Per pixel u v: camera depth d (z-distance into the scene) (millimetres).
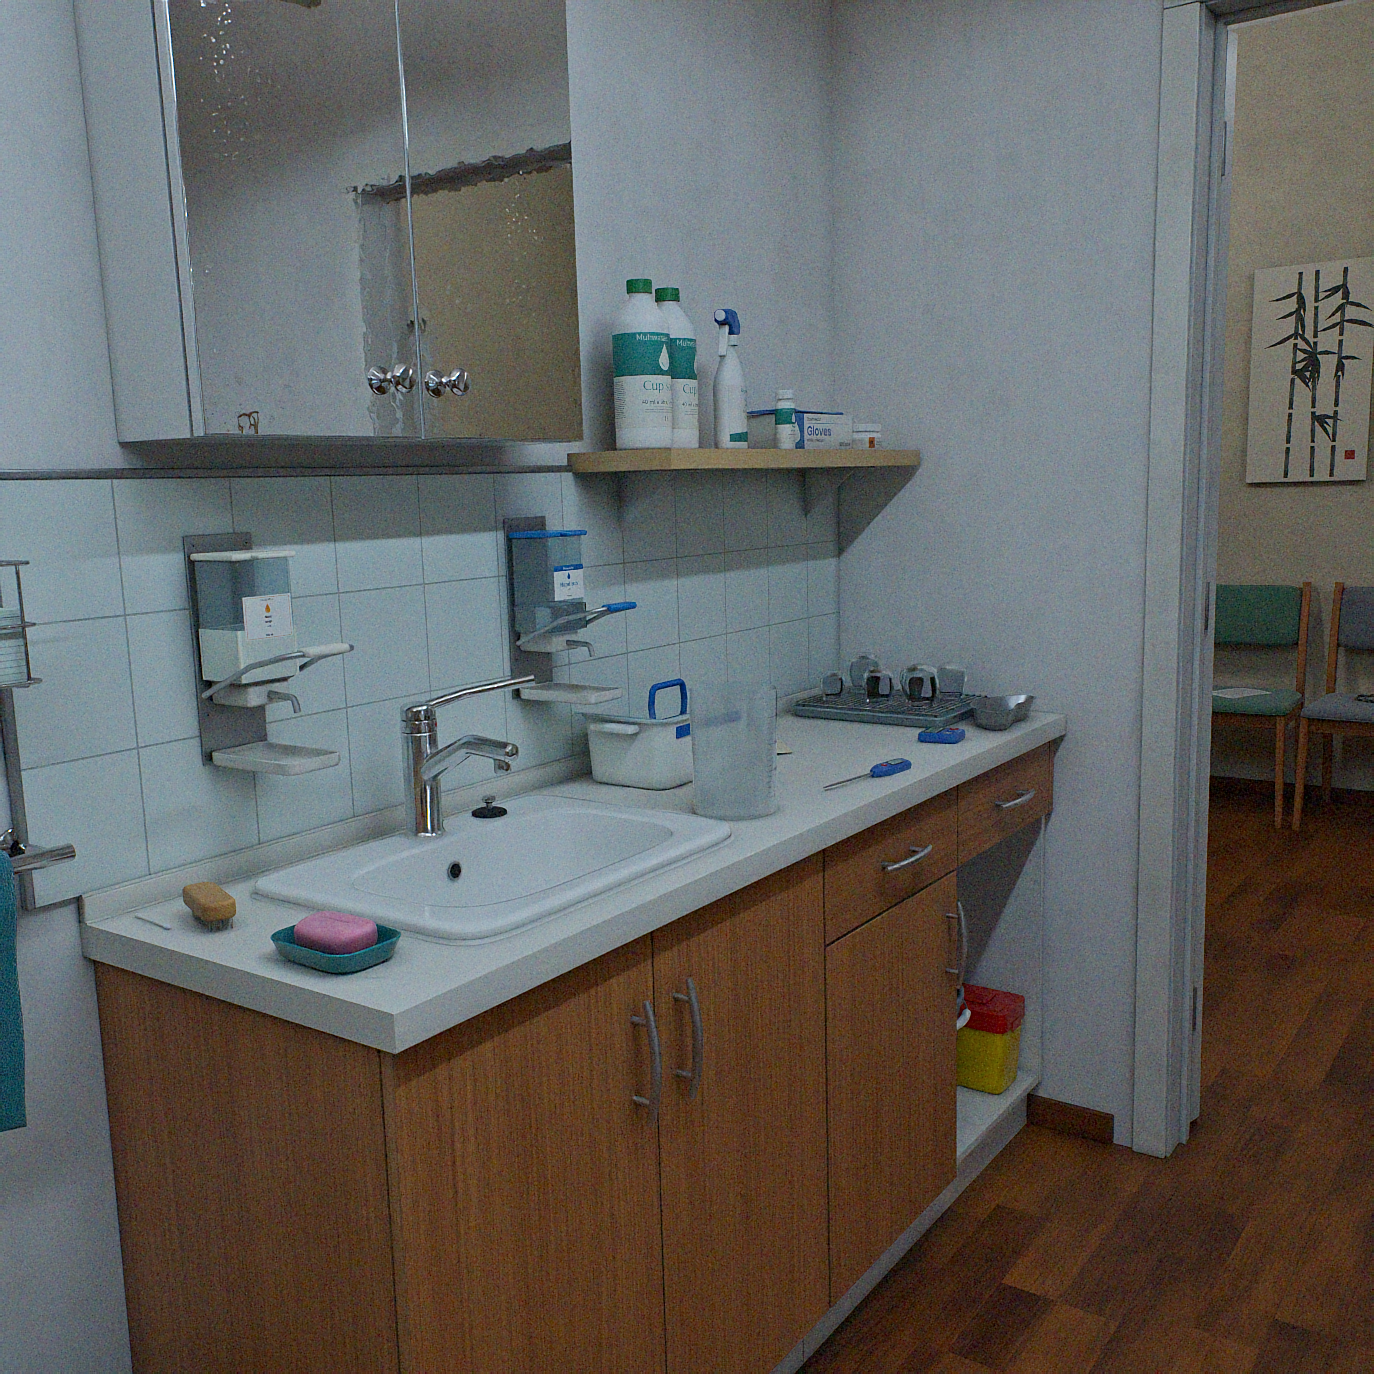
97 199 1436
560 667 2103
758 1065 1762
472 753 1658
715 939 1656
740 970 1709
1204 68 2289
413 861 1666
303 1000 1269
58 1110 1479
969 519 2636
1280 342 5112
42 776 1429
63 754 1446
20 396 1391
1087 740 2564
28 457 1402
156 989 1432
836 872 1902
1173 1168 2551
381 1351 1295
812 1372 2000
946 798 2195
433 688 1883
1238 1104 2799
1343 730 4756
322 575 1711
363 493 1757
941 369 2625
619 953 1497
